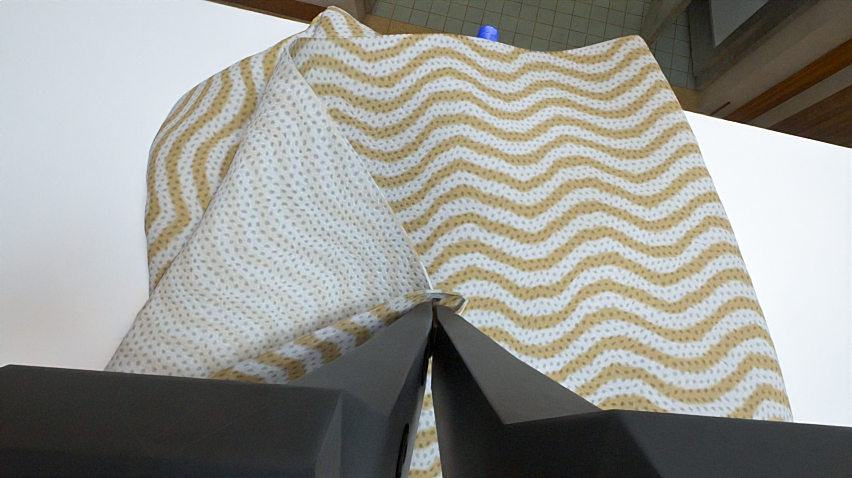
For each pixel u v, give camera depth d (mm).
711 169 144
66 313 126
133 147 138
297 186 107
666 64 1045
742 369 113
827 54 761
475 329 77
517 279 116
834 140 716
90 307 126
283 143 103
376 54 130
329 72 128
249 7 1033
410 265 110
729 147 146
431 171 125
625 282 120
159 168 126
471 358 61
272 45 148
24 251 129
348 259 116
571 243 120
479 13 1055
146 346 106
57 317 125
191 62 145
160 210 123
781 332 133
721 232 125
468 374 58
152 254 122
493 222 118
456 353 65
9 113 139
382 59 130
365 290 117
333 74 128
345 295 117
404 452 57
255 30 149
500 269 116
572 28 1057
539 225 119
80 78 142
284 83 101
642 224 124
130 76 143
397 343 65
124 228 132
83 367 123
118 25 147
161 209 123
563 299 118
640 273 120
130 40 146
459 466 61
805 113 790
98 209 133
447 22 1046
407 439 59
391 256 113
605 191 127
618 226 123
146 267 130
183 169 126
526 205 120
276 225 109
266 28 149
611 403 114
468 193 121
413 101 128
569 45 1046
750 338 116
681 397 111
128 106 141
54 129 138
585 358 116
